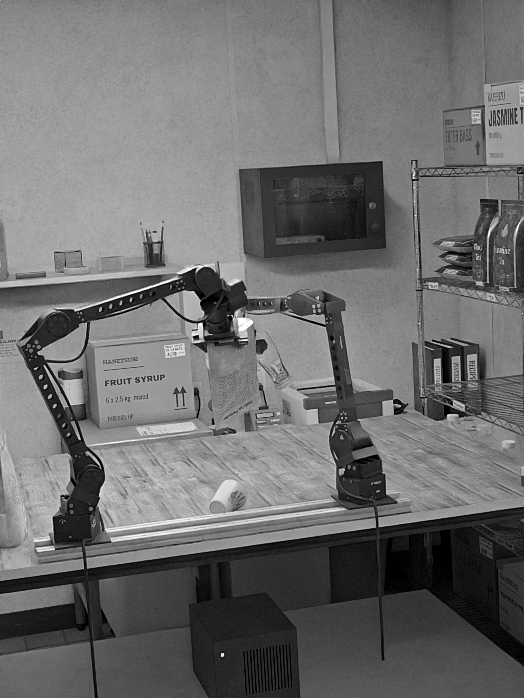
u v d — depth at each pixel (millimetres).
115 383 4538
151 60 4779
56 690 3843
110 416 4549
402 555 5218
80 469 3042
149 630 4466
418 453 3878
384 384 5237
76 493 3023
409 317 5228
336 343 3250
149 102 4799
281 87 4938
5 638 4917
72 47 4690
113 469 3900
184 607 4493
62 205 4759
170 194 4871
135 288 4882
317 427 4335
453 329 5292
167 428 4499
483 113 4069
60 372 4743
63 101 4707
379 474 3255
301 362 5119
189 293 4869
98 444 4311
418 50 5078
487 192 4920
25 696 3812
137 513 3389
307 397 4800
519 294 3870
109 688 3835
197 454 4036
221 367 3254
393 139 5100
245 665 3613
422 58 5088
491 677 3754
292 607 4628
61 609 4968
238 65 4877
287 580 4607
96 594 4400
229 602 3885
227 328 3175
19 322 4774
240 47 4870
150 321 4917
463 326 5265
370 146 5076
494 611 4370
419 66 5089
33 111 4681
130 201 4830
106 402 4537
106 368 4521
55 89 4693
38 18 4641
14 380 4798
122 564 3060
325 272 5095
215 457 3981
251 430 4840
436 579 5306
